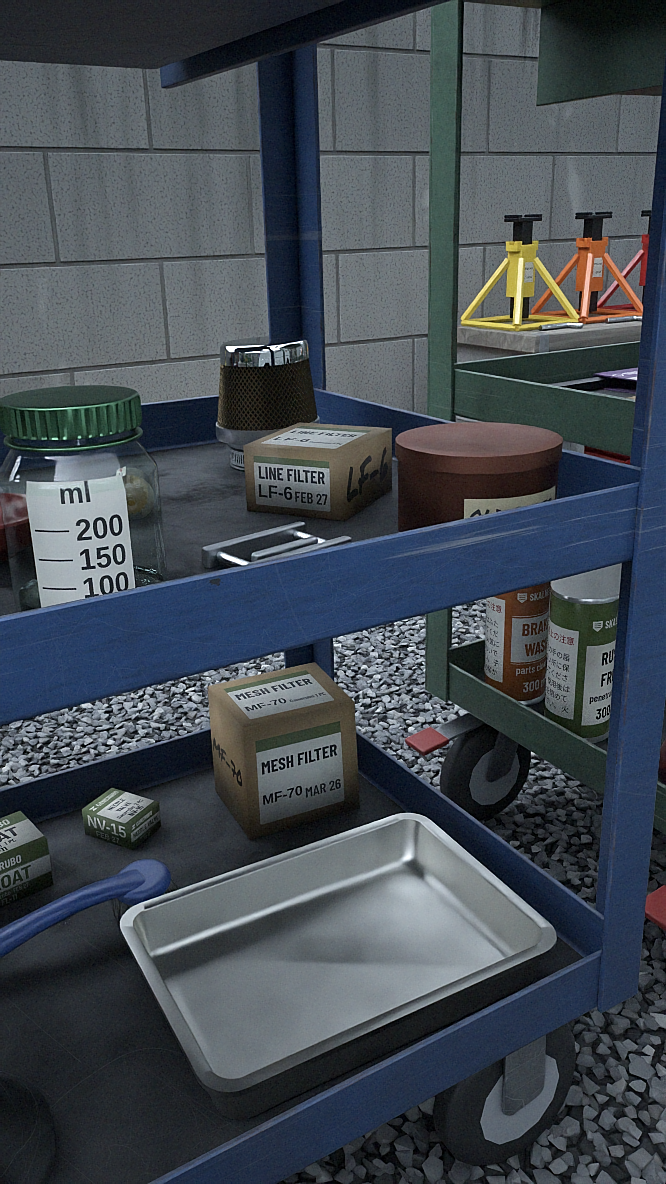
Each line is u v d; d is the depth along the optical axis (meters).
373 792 0.897
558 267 2.440
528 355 1.031
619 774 0.590
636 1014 0.853
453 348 0.941
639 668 0.571
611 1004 0.655
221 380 0.732
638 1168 0.721
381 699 1.424
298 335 0.870
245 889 0.728
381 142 2.100
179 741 0.922
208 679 1.498
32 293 1.826
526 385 0.867
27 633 0.380
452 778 1.072
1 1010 0.662
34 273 1.818
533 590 1.003
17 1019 0.654
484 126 2.218
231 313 2.035
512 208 2.320
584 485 0.603
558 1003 0.631
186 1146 0.561
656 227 0.526
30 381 1.868
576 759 0.910
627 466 0.571
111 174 1.838
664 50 0.811
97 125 1.802
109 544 0.435
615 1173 0.720
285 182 0.824
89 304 1.883
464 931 0.716
